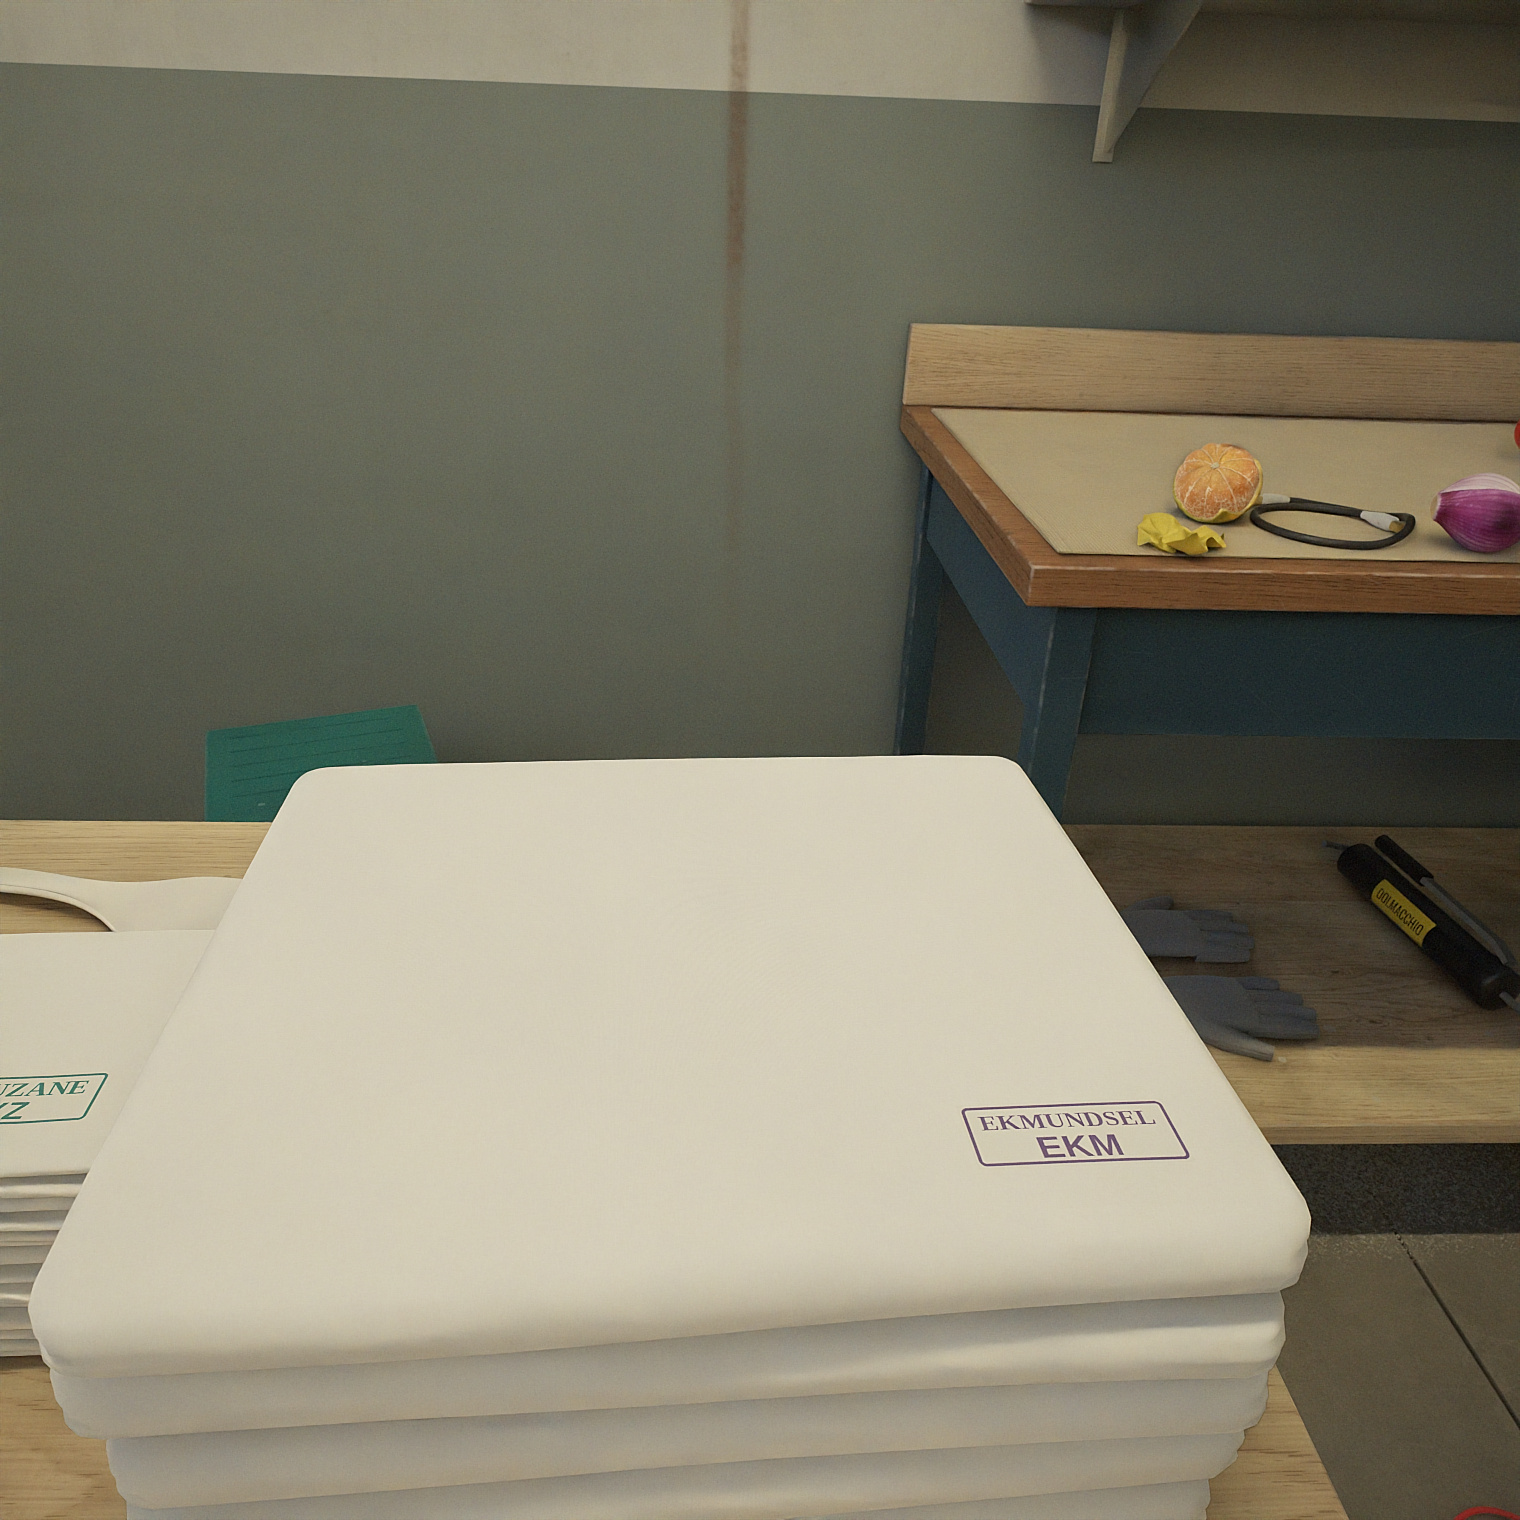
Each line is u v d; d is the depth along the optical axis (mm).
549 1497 316
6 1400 385
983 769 523
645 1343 299
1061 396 1519
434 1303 277
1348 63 1380
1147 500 1115
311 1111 324
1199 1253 300
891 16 1340
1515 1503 1126
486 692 1712
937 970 390
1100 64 1370
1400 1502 1123
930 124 1392
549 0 1320
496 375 1506
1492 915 1632
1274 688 1023
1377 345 1505
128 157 1375
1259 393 1527
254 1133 316
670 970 385
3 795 1760
